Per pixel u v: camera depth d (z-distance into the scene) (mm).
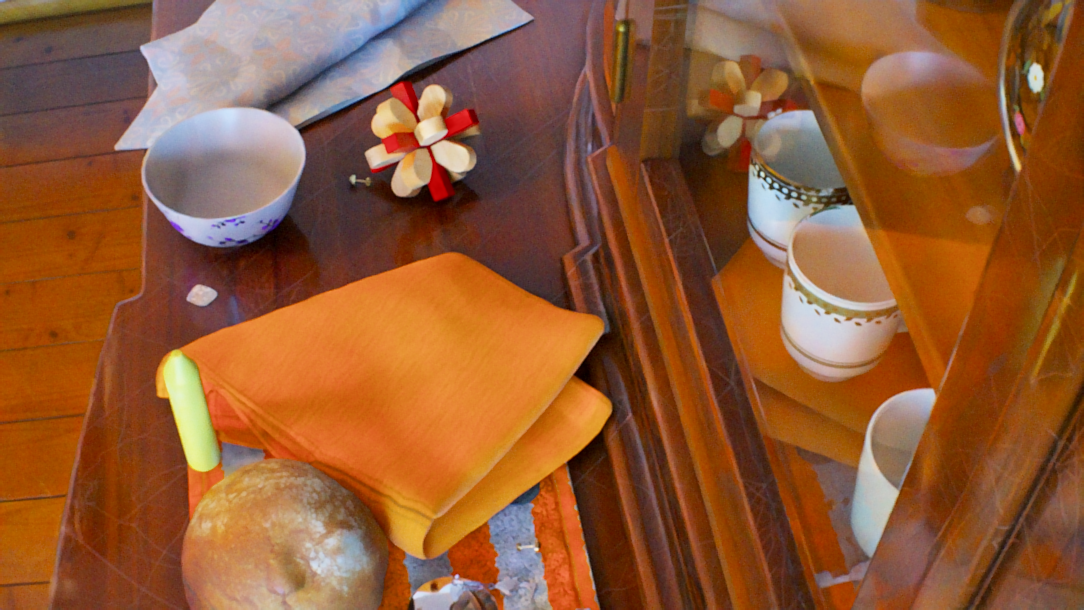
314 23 965
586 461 750
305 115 917
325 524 646
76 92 2536
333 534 646
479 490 720
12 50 2621
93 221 2315
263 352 753
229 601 634
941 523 365
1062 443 291
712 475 619
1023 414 296
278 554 637
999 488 312
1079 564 287
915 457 380
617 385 764
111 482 730
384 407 739
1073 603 291
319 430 724
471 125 848
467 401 744
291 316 770
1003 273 314
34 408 2053
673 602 676
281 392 739
